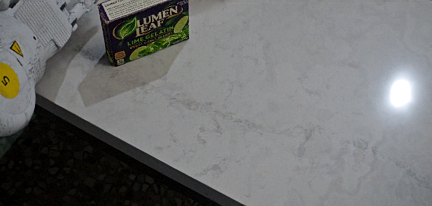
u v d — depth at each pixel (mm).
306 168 641
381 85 697
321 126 667
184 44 721
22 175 1434
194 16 743
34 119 1514
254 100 683
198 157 646
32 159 1457
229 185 630
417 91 693
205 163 642
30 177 1432
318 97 687
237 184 630
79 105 676
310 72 704
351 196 625
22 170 1441
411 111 679
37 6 614
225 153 649
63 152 1468
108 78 695
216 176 635
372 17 748
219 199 640
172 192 1421
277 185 631
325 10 752
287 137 660
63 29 638
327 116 674
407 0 765
